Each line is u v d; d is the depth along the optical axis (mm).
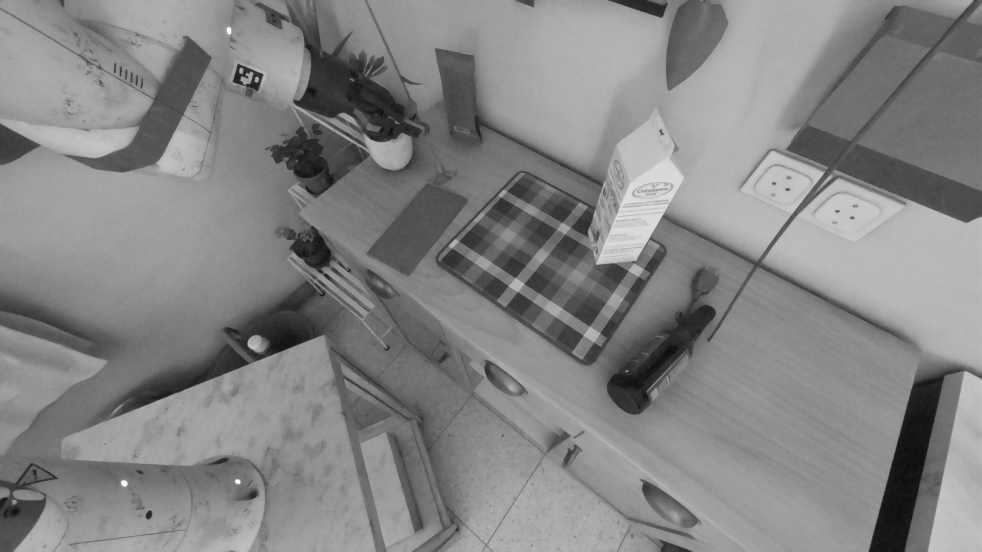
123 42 273
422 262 691
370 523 526
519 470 1291
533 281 661
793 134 501
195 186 1040
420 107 995
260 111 1071
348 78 482
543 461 1302
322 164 1170
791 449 526
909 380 566
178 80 292
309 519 527
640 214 553
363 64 863
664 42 518
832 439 531
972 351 557
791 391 564
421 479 1154
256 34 400
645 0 460
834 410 549
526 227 717
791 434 536
